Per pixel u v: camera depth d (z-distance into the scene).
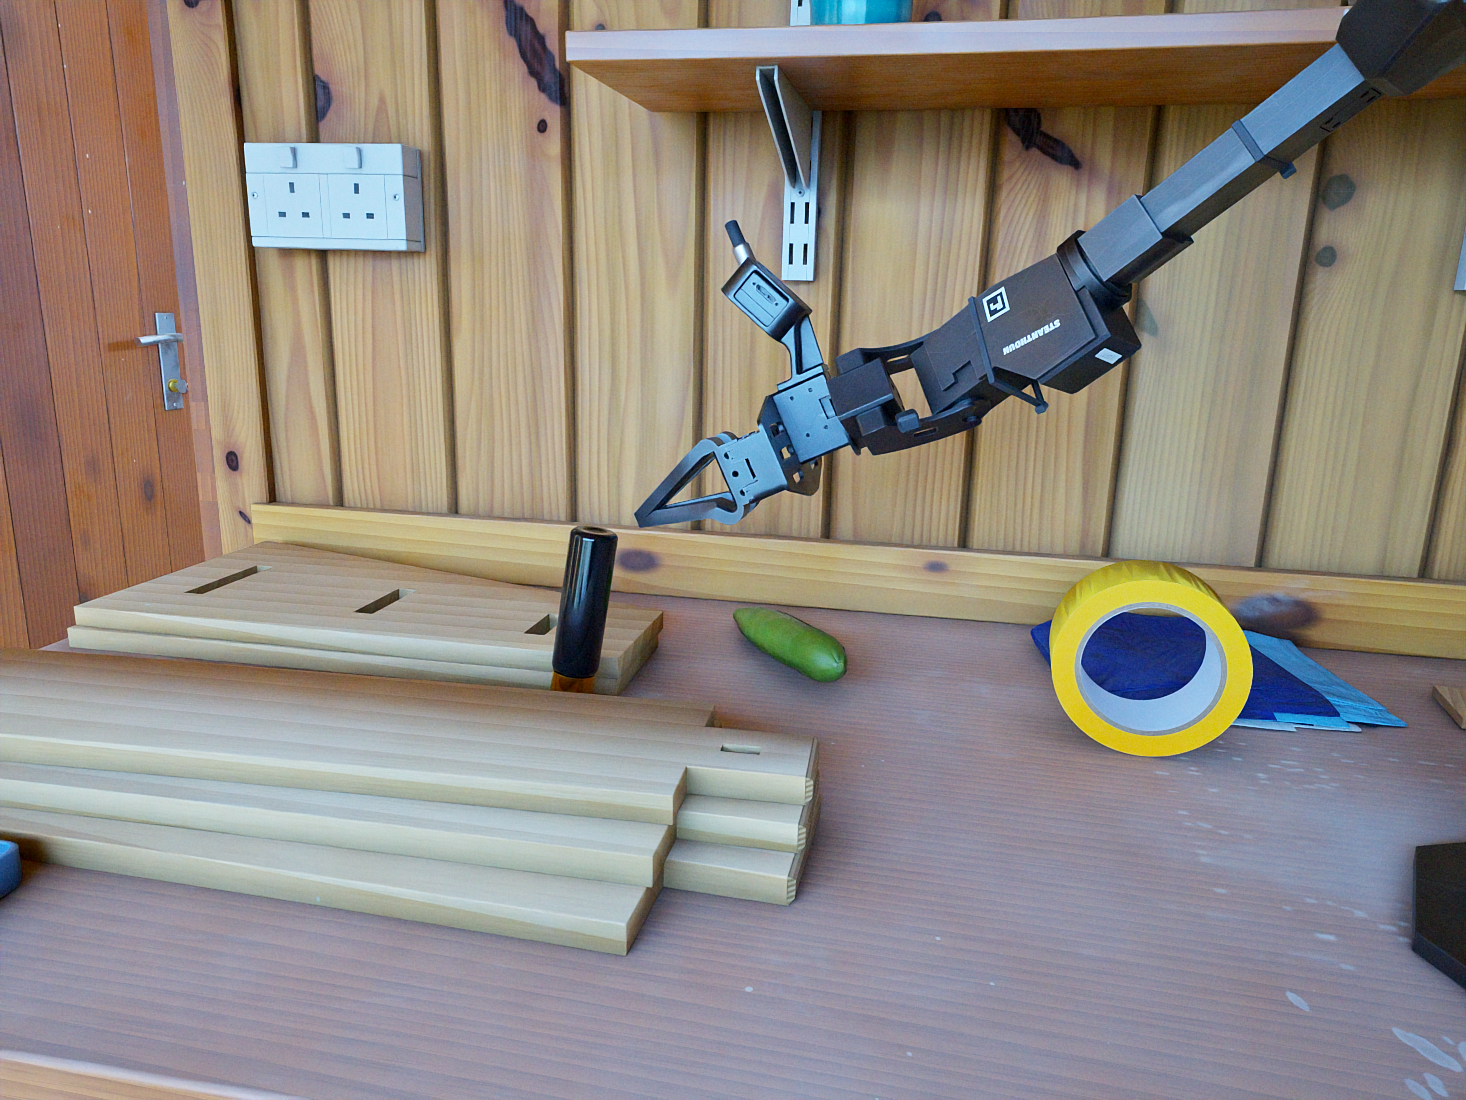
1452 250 0.769
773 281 0.595
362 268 0.935
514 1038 0.379
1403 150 0.760
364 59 0.893
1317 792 0.586
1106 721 0.626
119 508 1.884
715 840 0.485
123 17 1.816
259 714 0.546
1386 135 0.760
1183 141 0.786
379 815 0.475
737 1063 0.369
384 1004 0.395
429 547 0.964
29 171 1.669
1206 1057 0.379
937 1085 0.361
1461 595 0.802
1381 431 0.804
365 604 0.787
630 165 0.869
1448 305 0.777
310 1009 0.392
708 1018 0.391
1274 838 0.534
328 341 0.962
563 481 0.943
